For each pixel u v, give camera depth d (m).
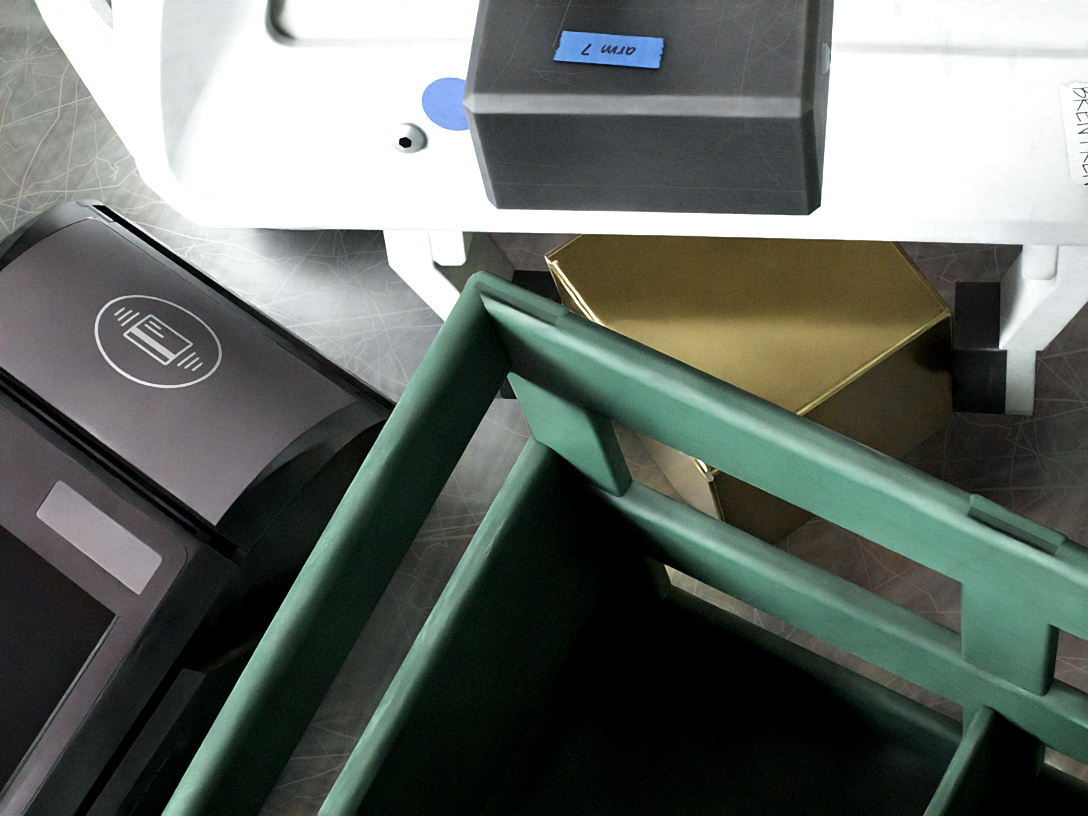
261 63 0.409
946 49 0.391
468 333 0.336
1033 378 0.444
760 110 0.301
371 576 0.339
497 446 0.492
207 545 0.429
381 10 0.402
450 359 0.335
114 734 0.428
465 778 0.417
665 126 0.305
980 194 0.406
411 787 0.393
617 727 0.463
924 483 0.319
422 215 0.427
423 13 0.401
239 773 0.325
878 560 0.472
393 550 0.342
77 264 0.458
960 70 0.391
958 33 0.389
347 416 0.444
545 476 0.388
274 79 0.411
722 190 0.315
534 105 0.305
